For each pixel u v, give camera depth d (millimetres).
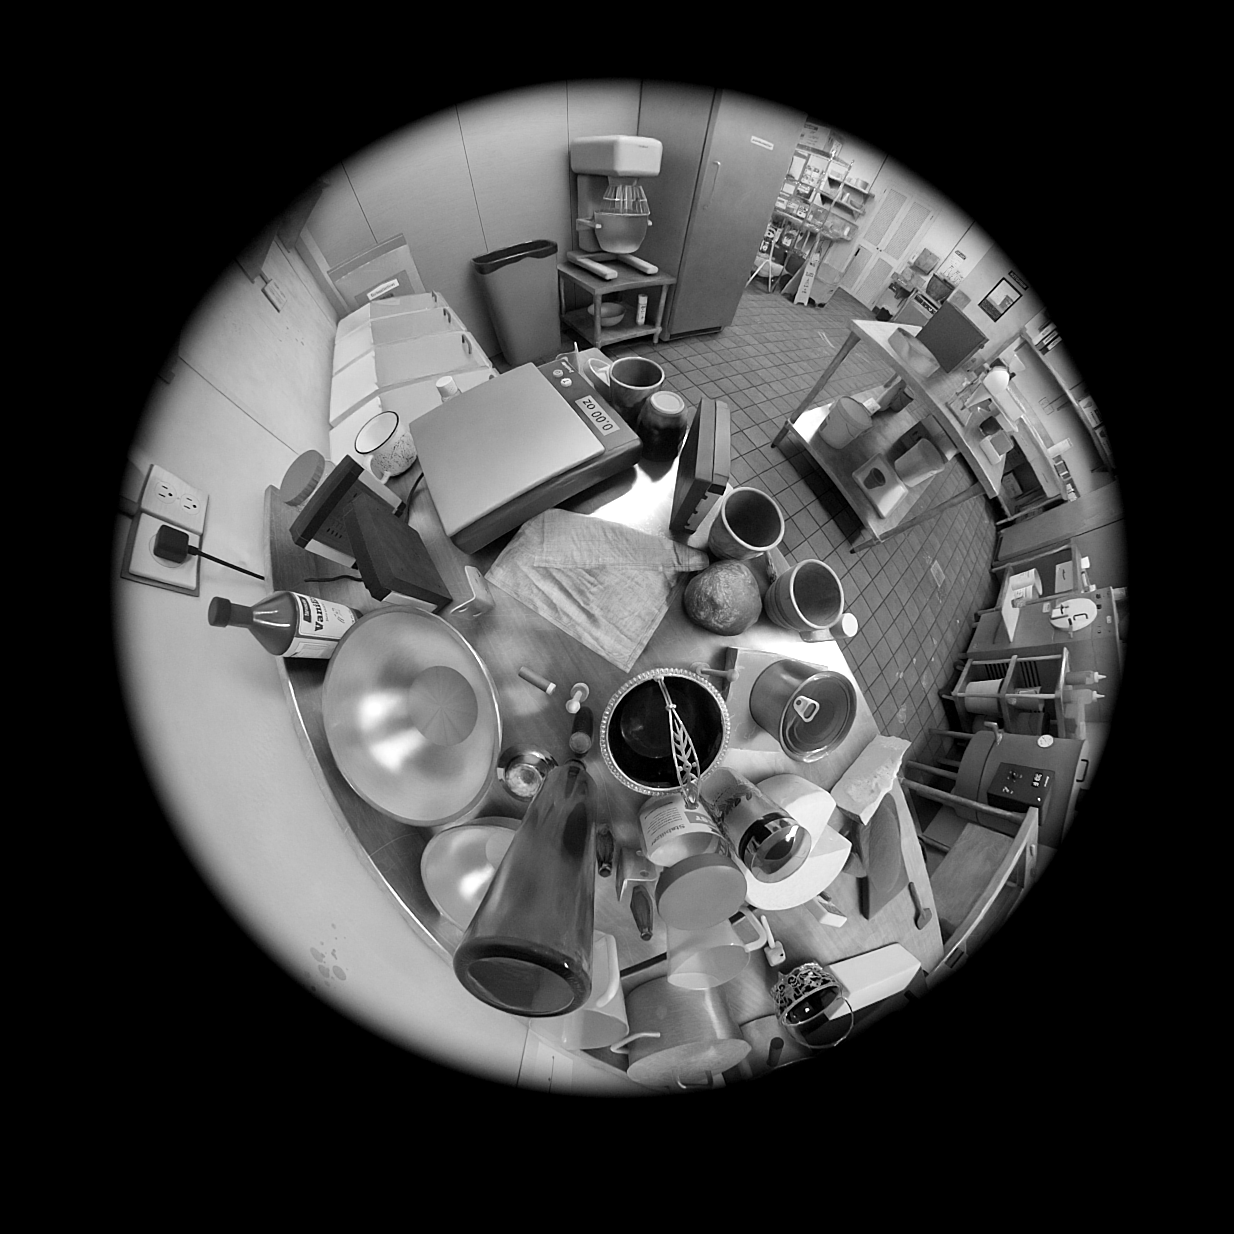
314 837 153
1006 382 359
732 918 269
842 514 1476
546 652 347
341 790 210
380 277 647
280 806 139
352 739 241
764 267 2083
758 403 1649
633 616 361
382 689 297
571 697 336
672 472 416
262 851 91
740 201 722
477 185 559
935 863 673
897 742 289
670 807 268
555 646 350
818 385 1030
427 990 106
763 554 374
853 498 1227
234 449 217
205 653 130
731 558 349
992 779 567
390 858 205
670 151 518
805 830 167
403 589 258
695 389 1631
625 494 402
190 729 84
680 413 340
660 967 233
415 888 200
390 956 114
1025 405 1002
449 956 153
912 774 1112
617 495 401
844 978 168
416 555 325
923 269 1469
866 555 1423
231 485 210
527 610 358
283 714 207
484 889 244
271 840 107
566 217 925
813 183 983
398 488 391
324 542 277
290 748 193
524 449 324
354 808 211
